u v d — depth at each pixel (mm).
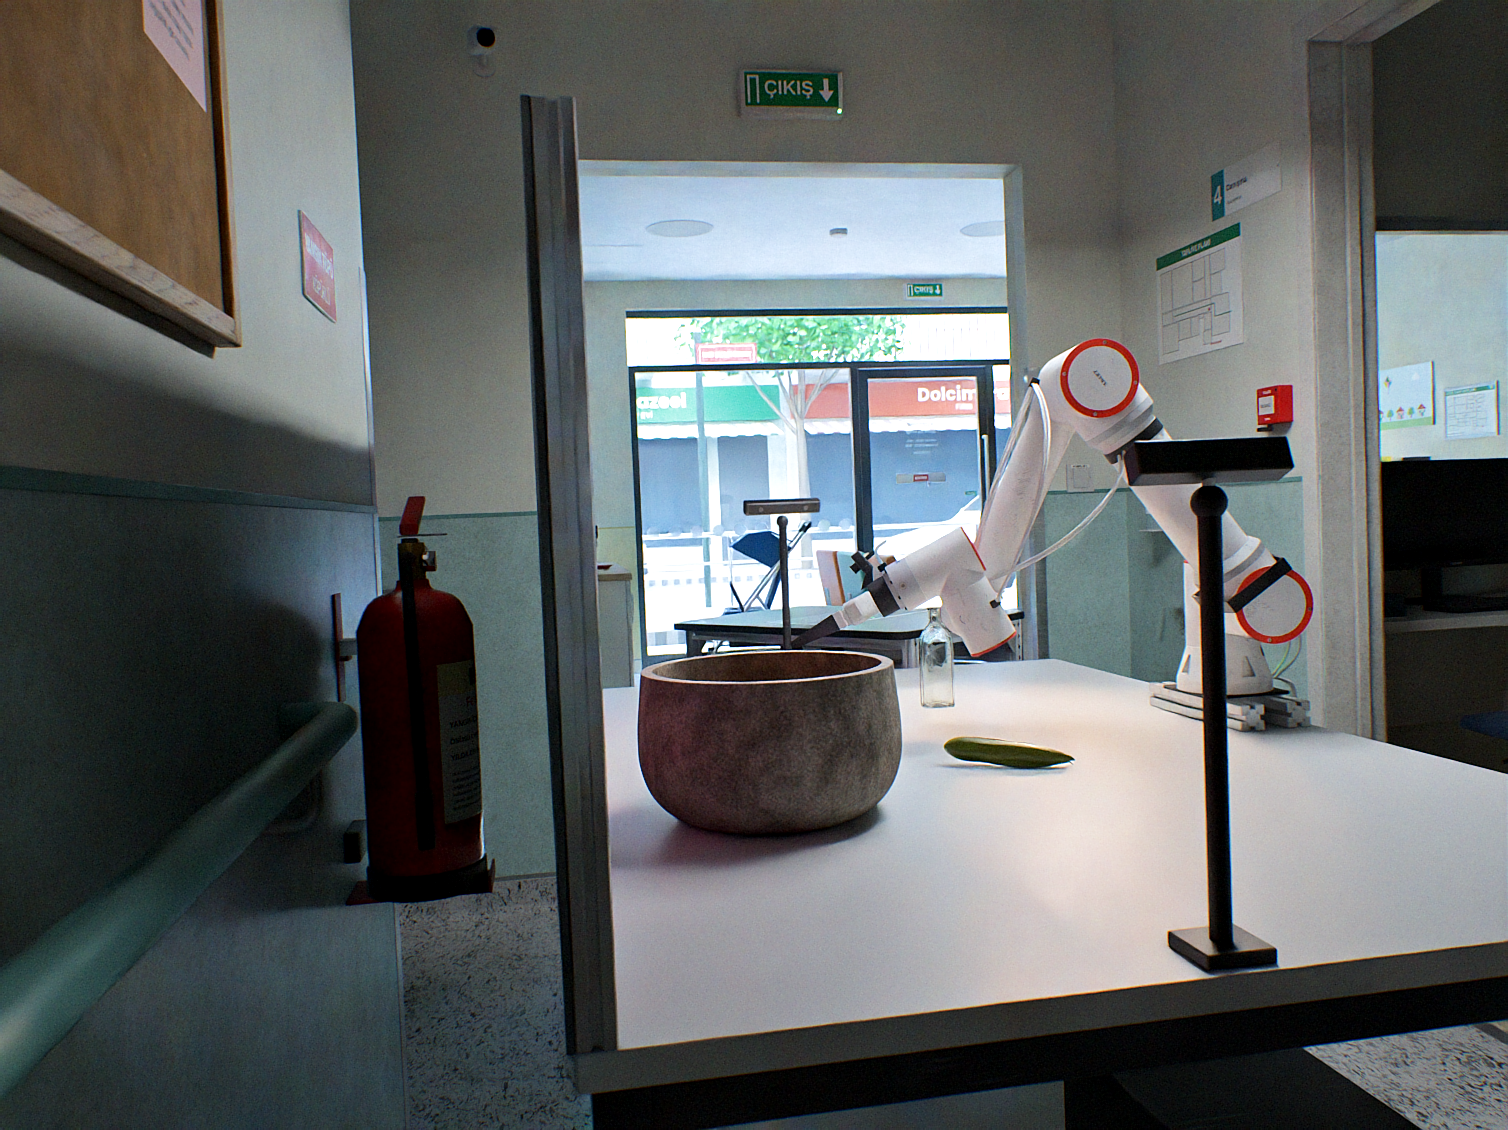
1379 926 986
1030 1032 870
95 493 733
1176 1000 891
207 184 974
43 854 643
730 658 1575
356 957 1549
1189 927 1002
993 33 3513
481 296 3285
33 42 647
